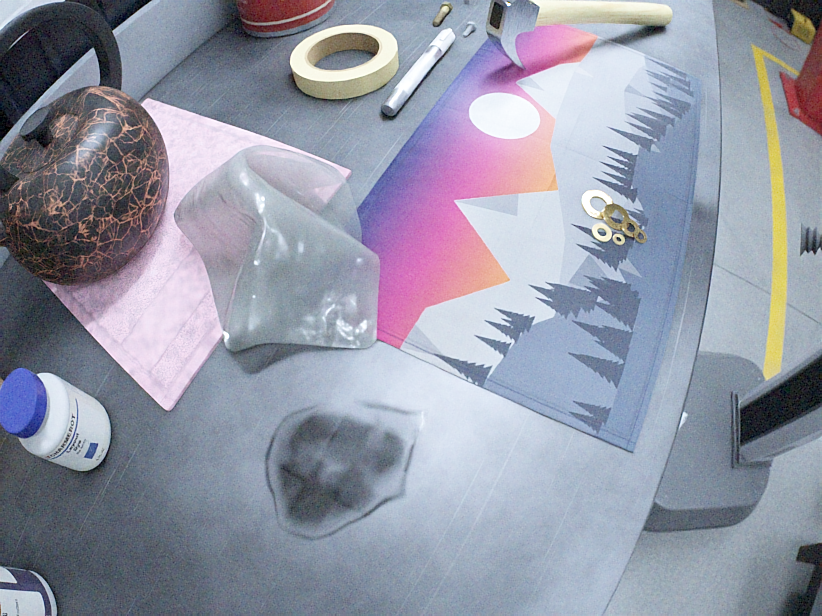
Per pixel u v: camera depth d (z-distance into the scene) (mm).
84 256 300
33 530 259
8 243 273
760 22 2252
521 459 283
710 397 896
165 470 288
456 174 392
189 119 454
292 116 444
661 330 315
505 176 389
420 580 250
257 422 304
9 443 295
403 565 255
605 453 279
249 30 527
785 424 658
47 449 236
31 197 258
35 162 279
